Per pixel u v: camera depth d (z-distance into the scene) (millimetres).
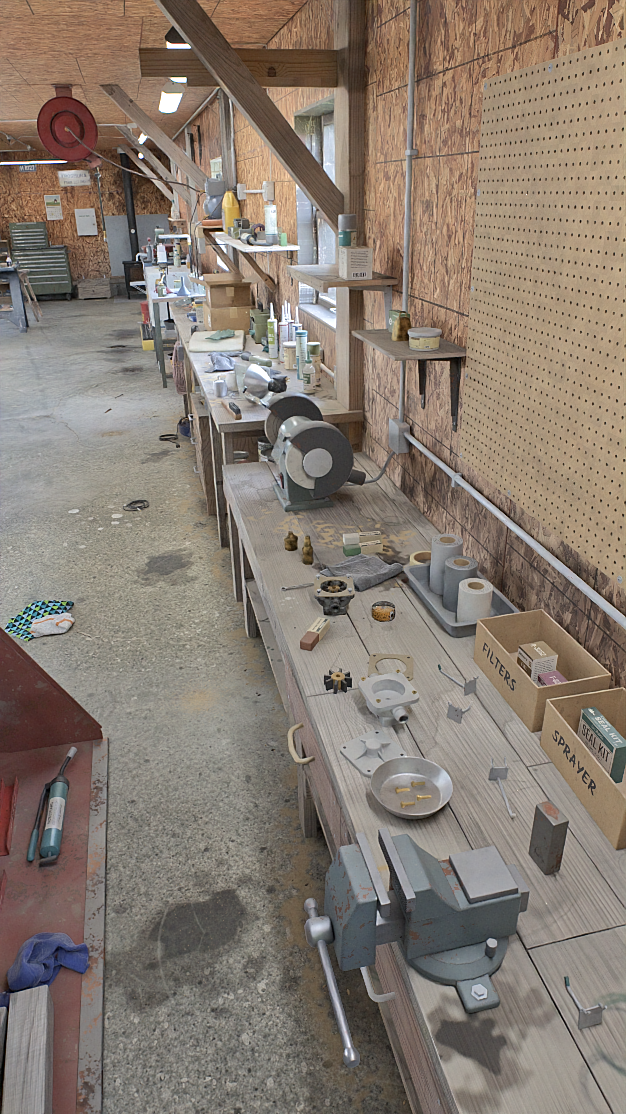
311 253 4034
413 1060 1096
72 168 13602
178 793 2488
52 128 5586
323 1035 1760
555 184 1510
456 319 2129
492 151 1749
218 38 2539
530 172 1597
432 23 2038
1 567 4026
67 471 5395
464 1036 993
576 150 1425
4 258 13865
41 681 2562
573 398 1545
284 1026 1781
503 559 2019
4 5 3152
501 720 1585
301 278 2809
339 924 1010
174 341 7434
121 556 4117
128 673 3116
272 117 2682
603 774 1280
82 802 2434
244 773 2568
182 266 8906
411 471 2664
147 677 3087
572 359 1530
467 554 2257
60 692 2605
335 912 1030
